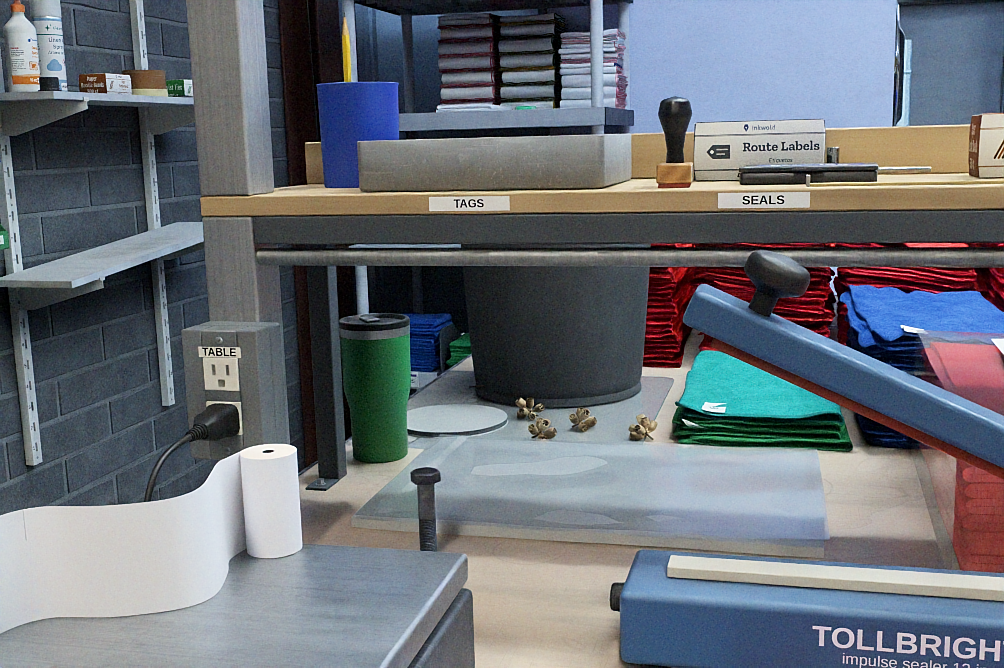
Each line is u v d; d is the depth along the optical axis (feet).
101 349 9.662
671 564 2.626
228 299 3.296
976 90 23.399
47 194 8.928
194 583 2.218
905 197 2.778
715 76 13.252
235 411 3.155
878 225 2.806
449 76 13.061
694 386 4.925
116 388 9.886
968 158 3.274
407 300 15.058
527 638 2.778
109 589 2.166
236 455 2.475
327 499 3.898
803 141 3.266
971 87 23.413
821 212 2.835
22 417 8.655
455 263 3.122
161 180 10.528
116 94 8.502
